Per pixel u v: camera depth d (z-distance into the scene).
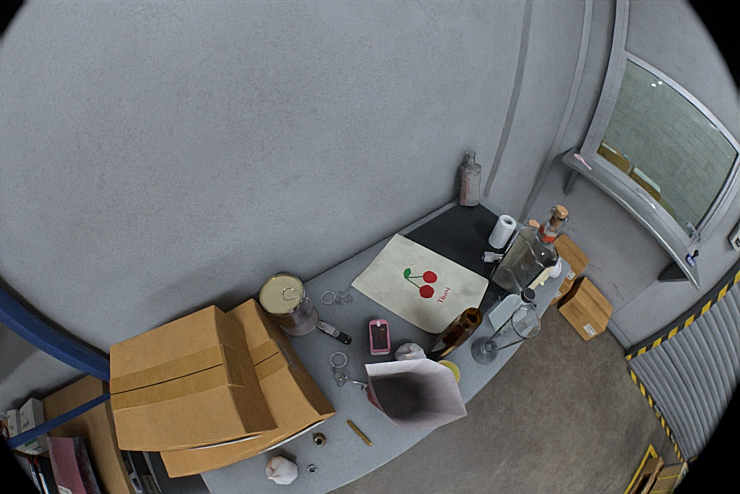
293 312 0.328
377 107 0.317
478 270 0.463
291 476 0.205
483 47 0.326
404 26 0.238
